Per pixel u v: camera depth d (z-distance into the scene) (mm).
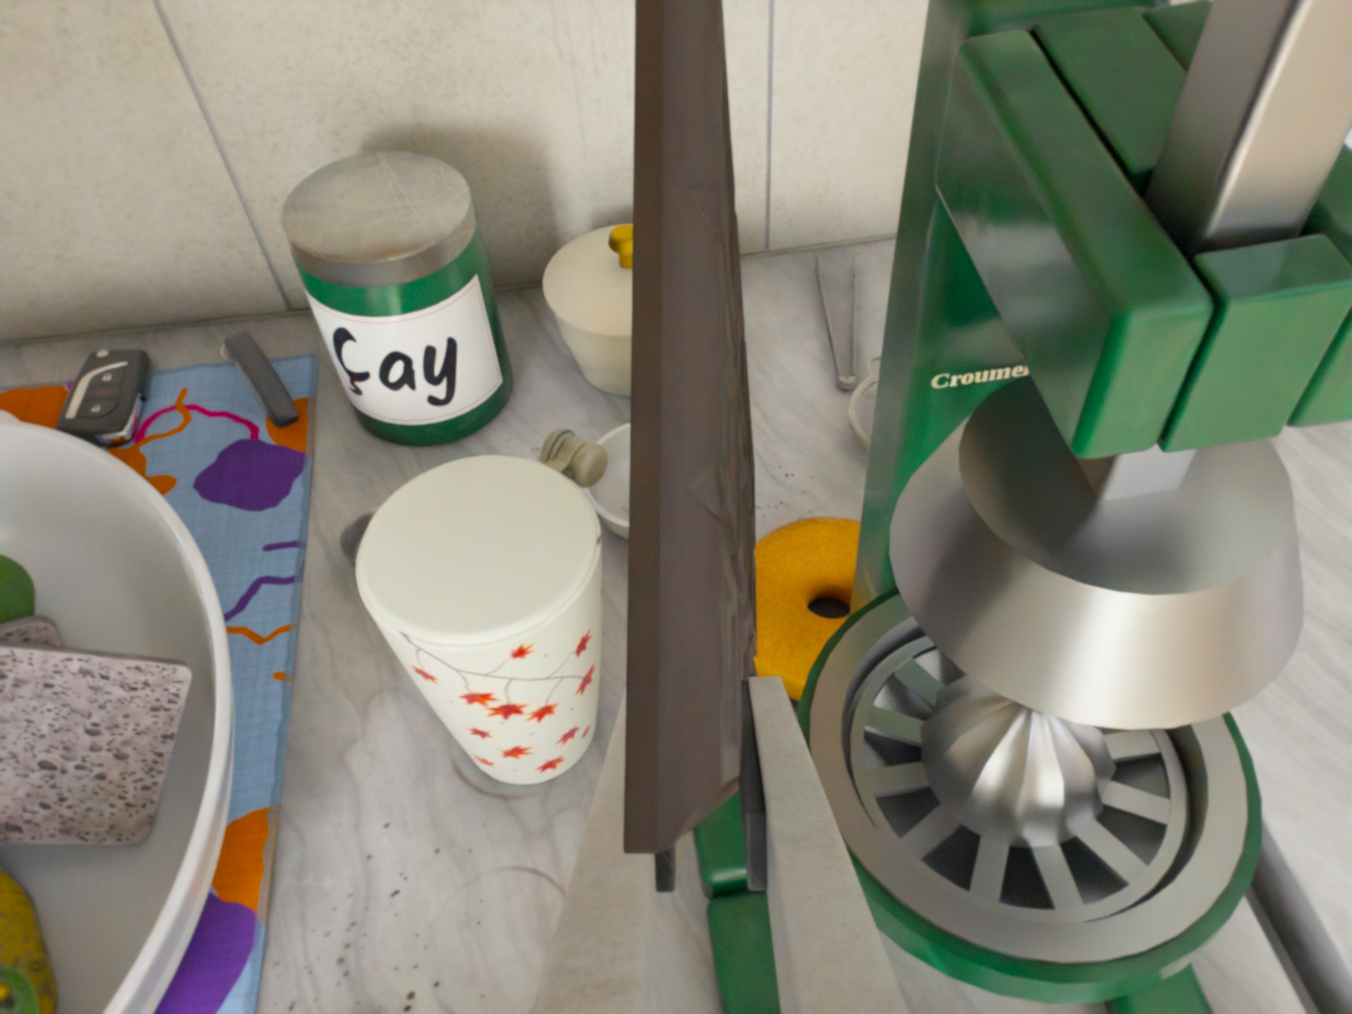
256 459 629
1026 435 230
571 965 91
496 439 636
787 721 132
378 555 409
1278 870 477
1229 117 161
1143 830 312
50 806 453
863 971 89
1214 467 222
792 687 503
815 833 108
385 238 546
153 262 672
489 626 388
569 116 641
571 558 405
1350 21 149
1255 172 164
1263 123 158
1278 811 482
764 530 586
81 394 643
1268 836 479
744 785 120
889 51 645
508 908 466
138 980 389
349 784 504
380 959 456
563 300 615
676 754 76
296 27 585
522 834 485
